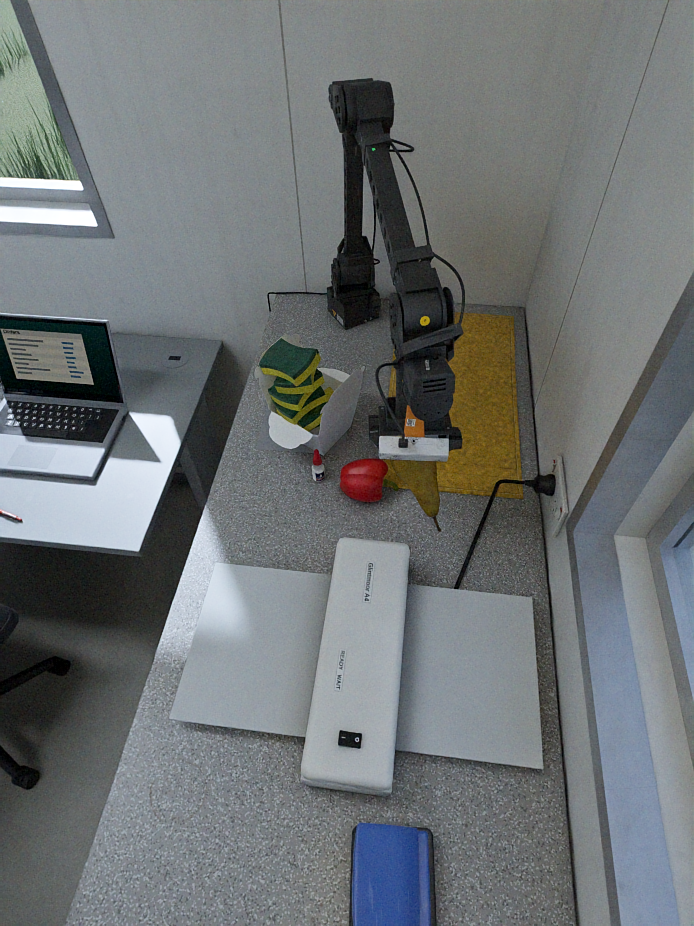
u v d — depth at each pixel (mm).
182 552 2061
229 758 827
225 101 1164
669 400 644
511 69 1060
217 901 727
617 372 751
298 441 1080
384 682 814
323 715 788
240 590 946
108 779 1624
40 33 1110
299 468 1142
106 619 1913
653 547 830
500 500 1087
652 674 740
